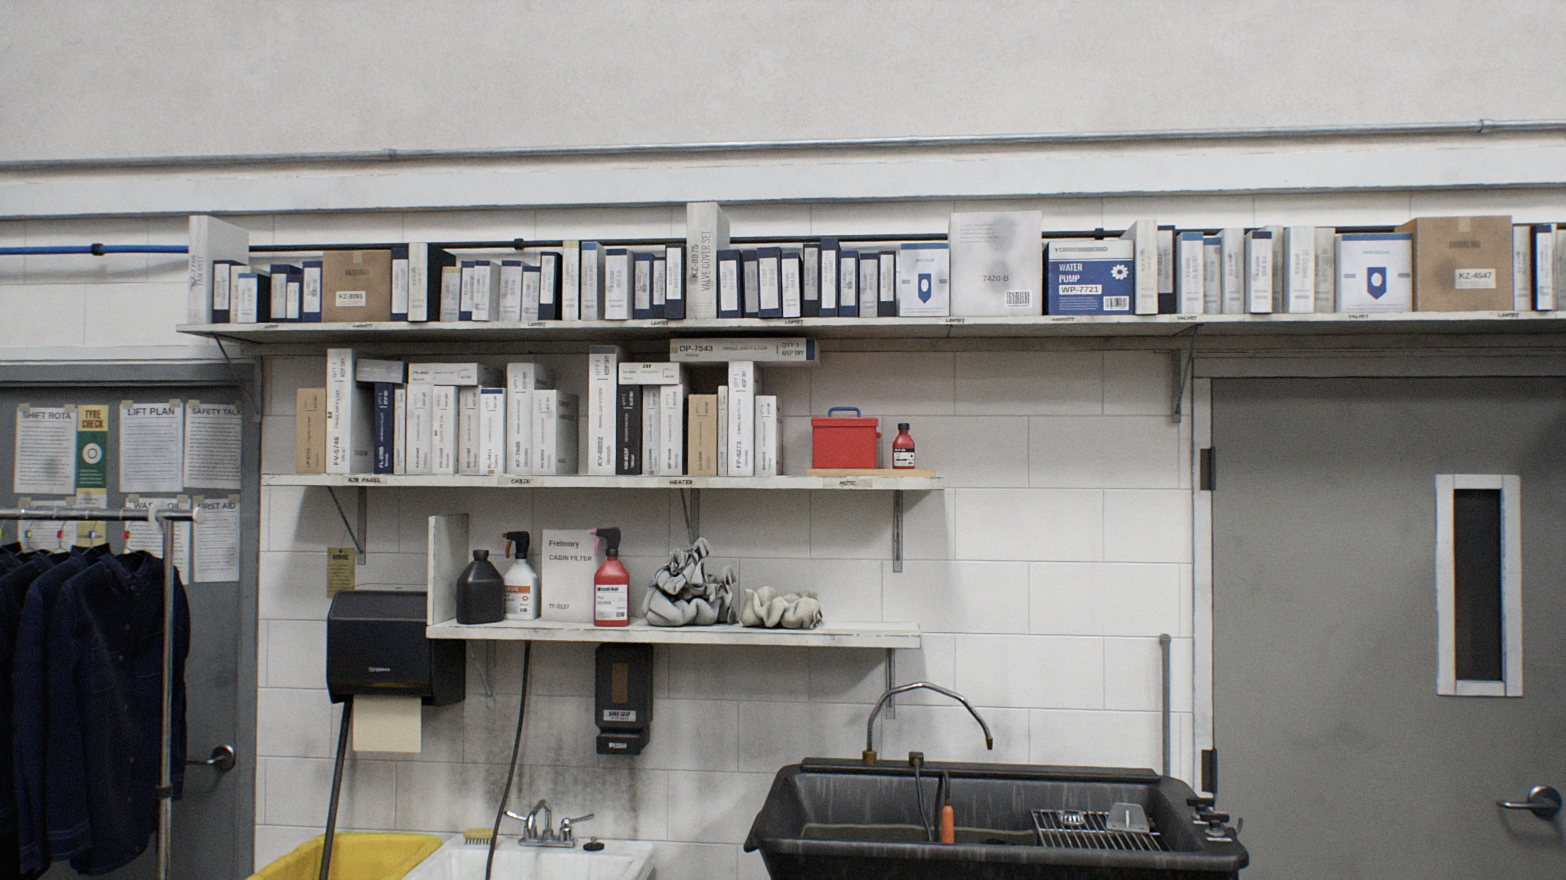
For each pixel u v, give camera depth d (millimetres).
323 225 3415
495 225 3357
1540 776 2998
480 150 3318
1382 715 3045
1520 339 3020
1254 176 3079
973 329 3007
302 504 3400
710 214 3003
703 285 3000
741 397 3029
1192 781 3103
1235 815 3079
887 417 3218
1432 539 3043
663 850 3255
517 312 3103
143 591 2934
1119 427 3148
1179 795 2837
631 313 3043
